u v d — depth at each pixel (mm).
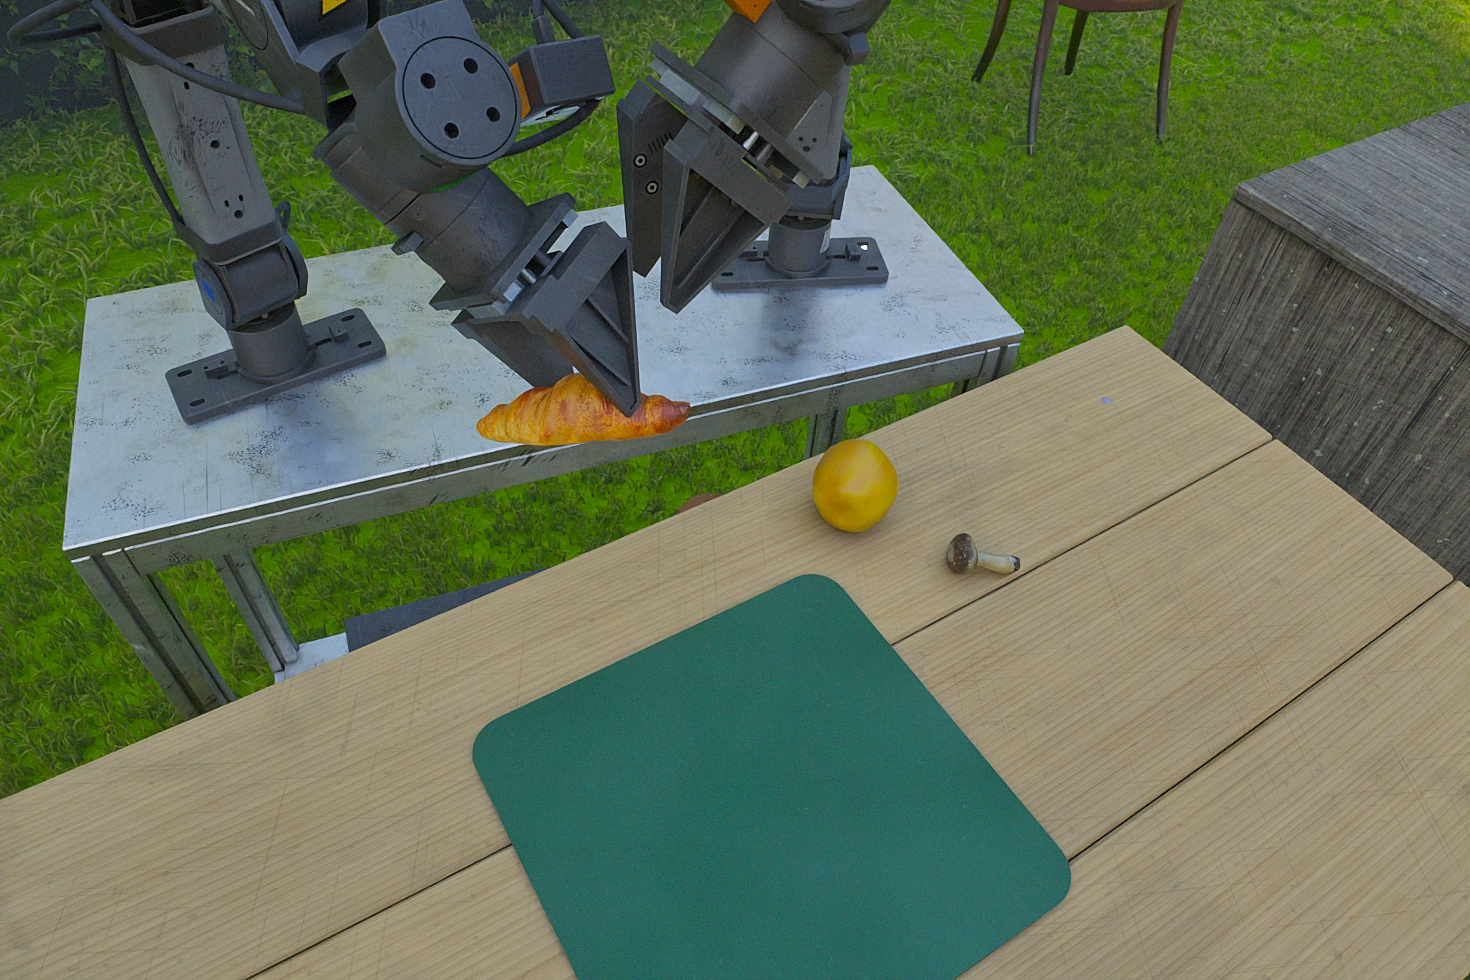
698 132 483
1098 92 3146
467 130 439
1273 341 1241
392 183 496
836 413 1476
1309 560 842
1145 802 686
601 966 594
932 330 997
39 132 2702
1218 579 824
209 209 743
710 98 489
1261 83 3261
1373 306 1111
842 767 690
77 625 1623
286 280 821
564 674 736
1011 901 631
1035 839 660
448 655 743
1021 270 2420
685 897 625
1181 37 3434
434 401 896
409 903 617
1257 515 876
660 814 662
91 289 2212
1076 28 3077
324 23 477
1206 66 3295
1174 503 881
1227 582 822
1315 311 1176
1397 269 1081
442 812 659
